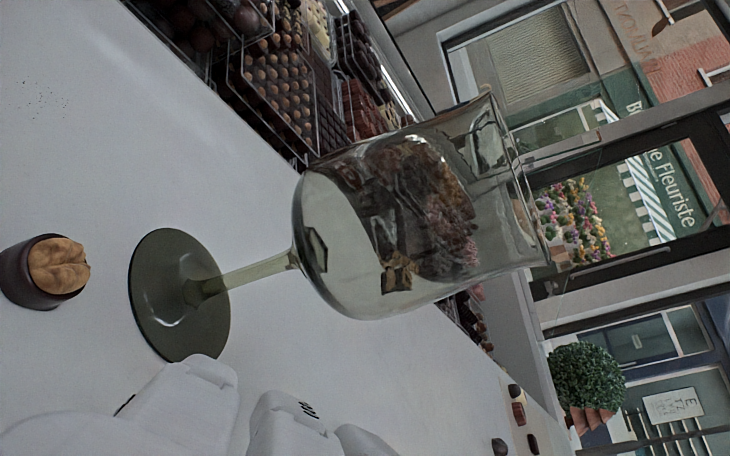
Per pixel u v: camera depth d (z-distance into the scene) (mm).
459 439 639
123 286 252
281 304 373
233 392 95
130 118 293
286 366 354
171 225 296
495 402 870
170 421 69
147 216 281
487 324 1706
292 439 86
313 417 112
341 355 431
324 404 383
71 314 222
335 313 445
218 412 81
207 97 371
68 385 211
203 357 125
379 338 514
